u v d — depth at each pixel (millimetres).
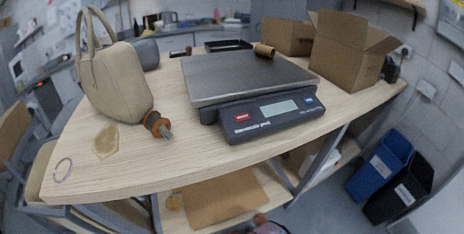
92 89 221
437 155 445
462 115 246
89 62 186
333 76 454
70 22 1007
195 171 211
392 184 627
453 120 323
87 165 184
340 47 395
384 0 578
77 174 164
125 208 519
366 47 487
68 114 491
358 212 840
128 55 215
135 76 241
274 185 878
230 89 276
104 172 183
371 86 489
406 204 483
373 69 413
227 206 754
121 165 201
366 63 362
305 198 999
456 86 276
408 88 653
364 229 717
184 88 398
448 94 349
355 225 763
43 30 738
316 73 519
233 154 238
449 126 356
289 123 270
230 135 233
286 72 352
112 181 175
